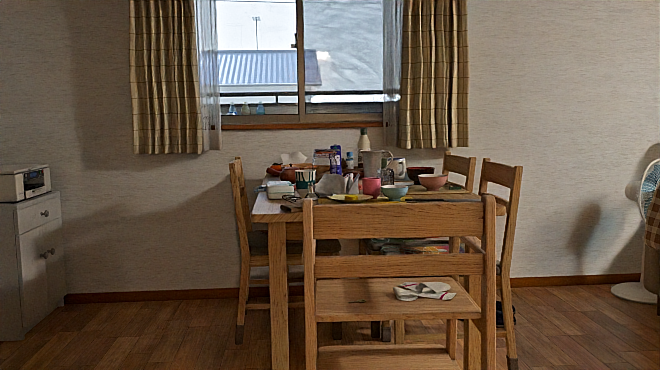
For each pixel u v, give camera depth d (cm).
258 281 308.8
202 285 337.2
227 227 334.3
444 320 296.5
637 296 318.3
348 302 154.5
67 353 263.1
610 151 344.0
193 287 337.0
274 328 197.0
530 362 245.3
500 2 329.7
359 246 311.4
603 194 346.8
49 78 318.4
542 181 343.4
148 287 335.2
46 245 304.0
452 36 318.0
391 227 141.8
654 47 338.6
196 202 331.4
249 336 279.6
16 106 318.9
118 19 317.2
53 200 314.5
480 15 329.8
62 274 324.3
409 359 181.3
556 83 337.2
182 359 254.4
